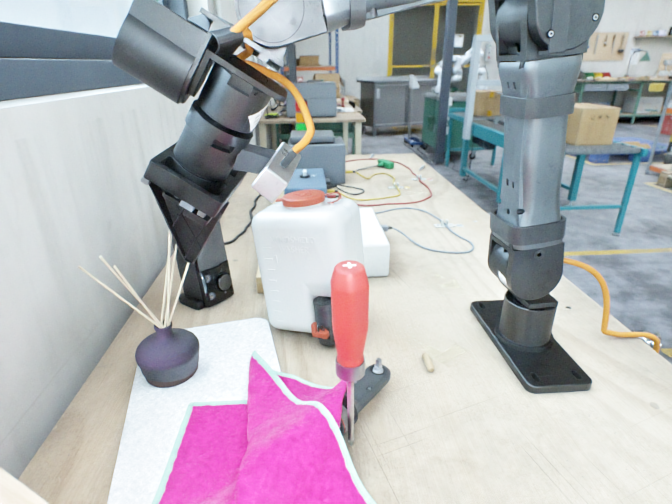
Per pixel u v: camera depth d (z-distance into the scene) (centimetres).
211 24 36.0
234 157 41.0
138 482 37.4
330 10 35.0
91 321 56.0
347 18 35.7
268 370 47.8
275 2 33.5
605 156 517.4
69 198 51.8
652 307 216.0
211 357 53.3
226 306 65.3
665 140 663.5
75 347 52.0
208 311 64.0
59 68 61.2
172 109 93.1
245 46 36.4
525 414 44.8
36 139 45.9
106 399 47.4
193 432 42.2
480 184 435.5
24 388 42.6
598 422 43.7
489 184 374.1
